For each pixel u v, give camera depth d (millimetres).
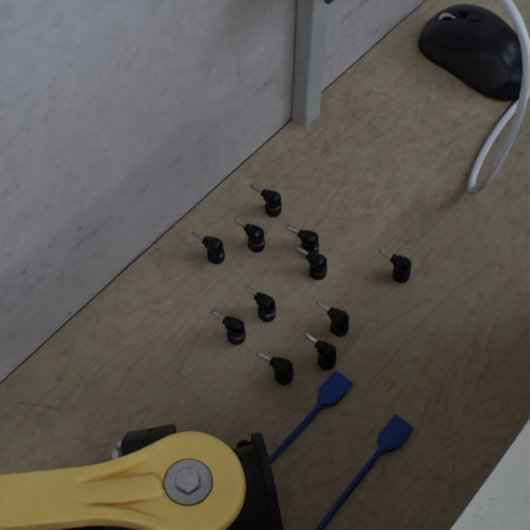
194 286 564
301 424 506
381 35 696
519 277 568
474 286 564
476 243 584
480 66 650
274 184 612
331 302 557
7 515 368
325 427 509
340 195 607
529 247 582
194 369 530
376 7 658
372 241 585
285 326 547
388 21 692
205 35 494
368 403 517
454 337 543
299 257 577
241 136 601
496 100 660
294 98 627
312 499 483
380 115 650
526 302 557
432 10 719
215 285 564
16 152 419
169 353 536
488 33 648
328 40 624
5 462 494
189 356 535
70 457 497
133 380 525
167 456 387
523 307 555
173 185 563
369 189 610
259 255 578
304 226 591
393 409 515
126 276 568
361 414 513
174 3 453
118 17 423
